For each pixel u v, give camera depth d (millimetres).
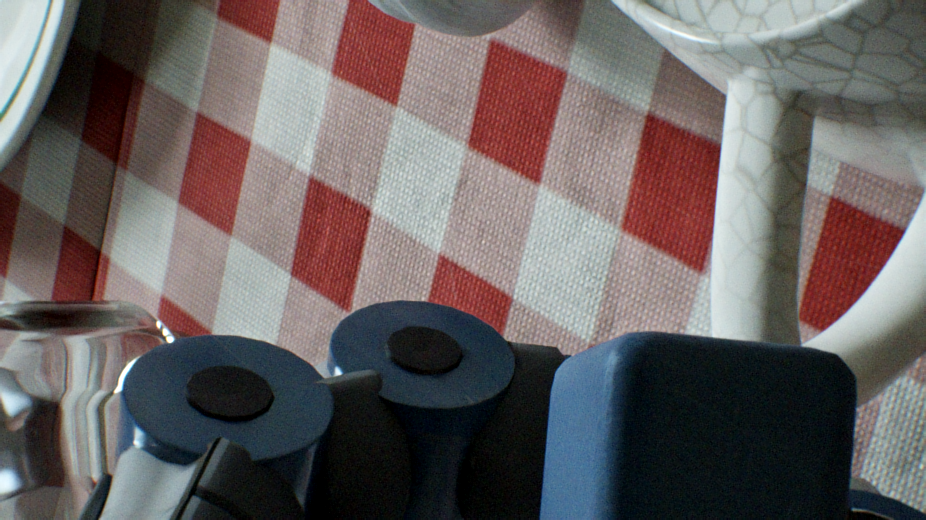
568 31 447
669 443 157
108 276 572
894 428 389
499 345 270
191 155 544
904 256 339
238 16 528
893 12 285
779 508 158
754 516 158
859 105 305
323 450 252
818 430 159
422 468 263
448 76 474
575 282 447
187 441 245
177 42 547
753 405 158
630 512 157
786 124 308
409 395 259
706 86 420
